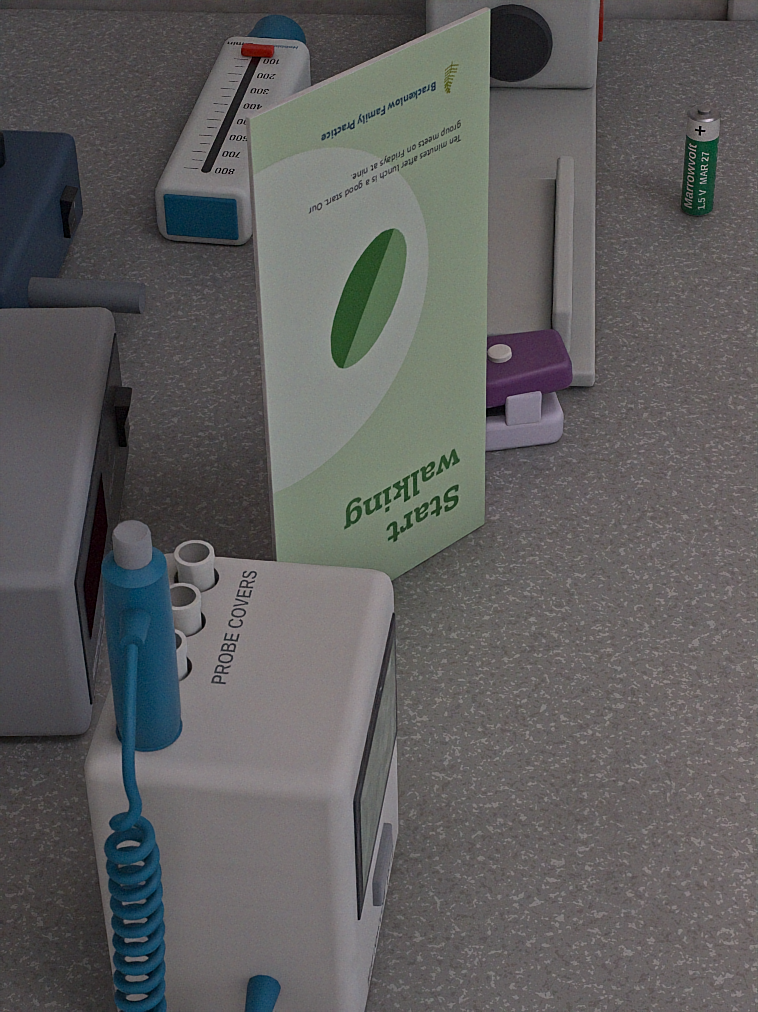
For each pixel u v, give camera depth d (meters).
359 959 0.660
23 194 0.968
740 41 1.155
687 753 0.772
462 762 0.771
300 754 0.615
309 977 0.654
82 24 1.183
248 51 1.088
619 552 0.853
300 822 0.615
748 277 0.992
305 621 0.656
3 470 0.778
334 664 0.642
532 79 1.096
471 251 0.785
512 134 1.069
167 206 1.008
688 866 0.734
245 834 0.621
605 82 1.126
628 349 0.952
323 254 0.734
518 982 0.699
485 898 0.725
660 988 0.696
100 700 0.798
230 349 0.958
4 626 0.746
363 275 0.753
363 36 1.167
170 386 0.939
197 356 0.955
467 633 0.820
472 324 0.805
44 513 0.760
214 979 0.661
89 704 0.777
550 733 0.781
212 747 0.618
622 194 1.046
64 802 0.761
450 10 1.077
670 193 1.046
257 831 0.620
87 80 1.138
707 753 0.772
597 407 0.922
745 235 1.017
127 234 1.028
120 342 0.964
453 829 0.748
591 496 0.879
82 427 0.796
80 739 0.783
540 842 0.743
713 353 0.949
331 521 0.802
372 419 0.791
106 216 1.040
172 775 0.613
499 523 0.867
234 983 0.661
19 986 0.702
